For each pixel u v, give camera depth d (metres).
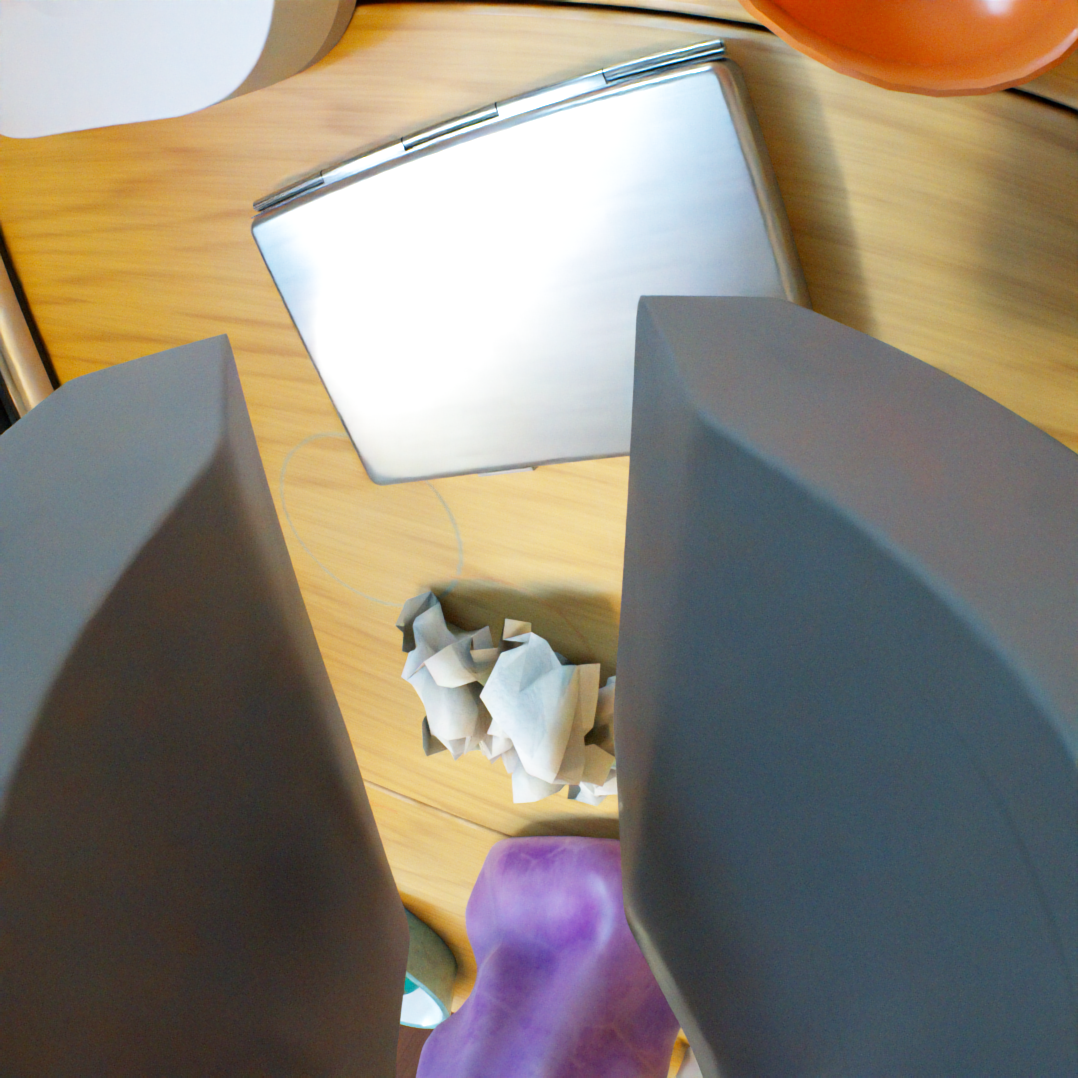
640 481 0.072
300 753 0.057
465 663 0.183
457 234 0.134
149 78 0.118
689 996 0.079
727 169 0.111
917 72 0.083
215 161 0.155
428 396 0.158
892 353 0.053
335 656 0.244
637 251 0.125
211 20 0.108
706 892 0.066
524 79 0.124
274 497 0.211
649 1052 0.210
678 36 0.110
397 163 0.130
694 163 0.112
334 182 0.140
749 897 0.057
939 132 0.104
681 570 0.053
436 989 0.338
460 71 0.127
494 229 0.131
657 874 0.077
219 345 0.060
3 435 0.052
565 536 0.181
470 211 0.131
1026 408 0.124
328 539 0.213
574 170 0.120
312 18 0.114
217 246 0.169
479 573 0.199
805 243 0.124
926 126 0.104
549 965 0.220
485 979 0.221
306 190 0.145
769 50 0.107
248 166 0.153
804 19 0.088
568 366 0.142
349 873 0.069
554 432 0.152
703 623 0.052
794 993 0.052
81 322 0.201
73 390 0.057
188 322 0.186
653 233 0.122
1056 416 0.122
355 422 0.169
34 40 0.120
